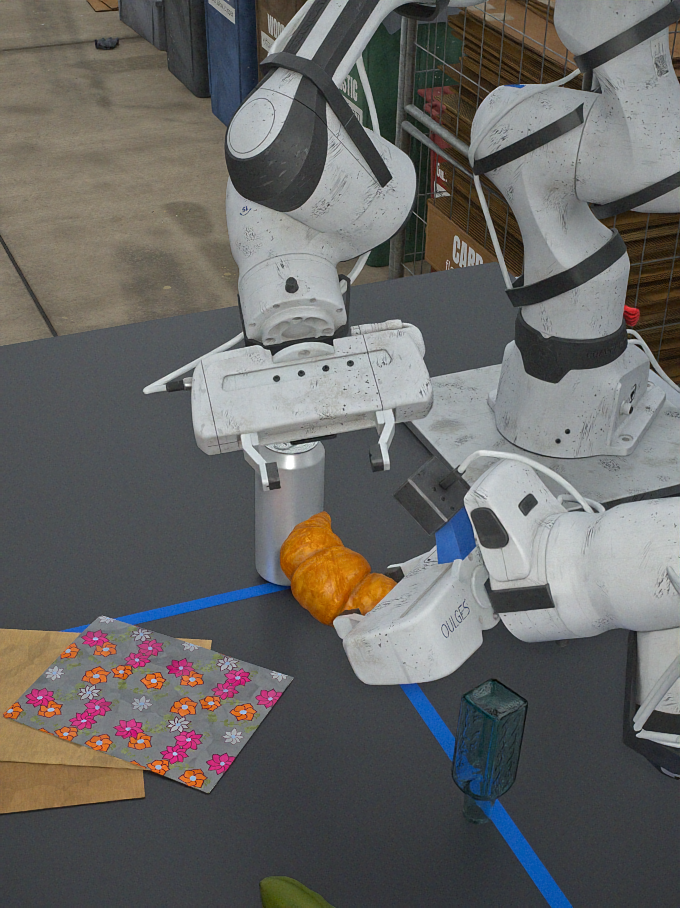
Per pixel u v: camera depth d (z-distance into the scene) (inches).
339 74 47.20
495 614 43.58
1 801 47.93
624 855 46.76
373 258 164.97
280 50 49.10
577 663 54.52
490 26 119.53
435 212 130.39
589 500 45.89
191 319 76.70
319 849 46.64
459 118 128.62
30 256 165.76
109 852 46.32
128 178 185.58
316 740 50.76
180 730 50.87
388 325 50.46
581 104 58.93
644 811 48.37
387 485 64.13
